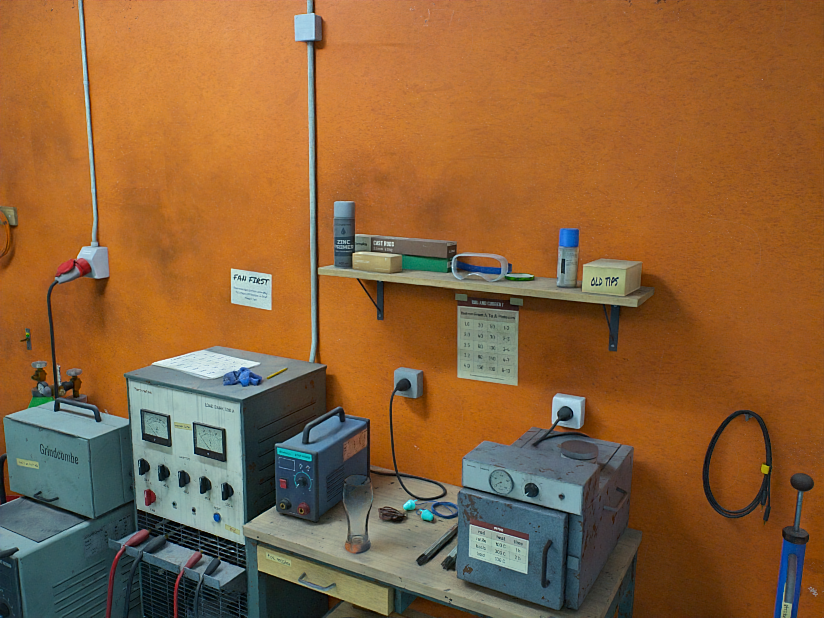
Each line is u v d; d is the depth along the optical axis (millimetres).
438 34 2160
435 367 2351
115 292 3032
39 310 3298
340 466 2197
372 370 2472
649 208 1952
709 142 1855
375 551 1968
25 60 3066
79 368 3228
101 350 3136
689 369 1970
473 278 2087
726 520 1988
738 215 1851
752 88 1789
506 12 2052
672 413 2011
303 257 2534
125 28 2762
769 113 1781
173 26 2646
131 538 2390
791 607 1724
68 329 3220
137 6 2715
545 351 2161
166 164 2774
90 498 2436
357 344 2484
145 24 2710
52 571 2370
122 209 2931
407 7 2194
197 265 2782
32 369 3396
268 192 2561
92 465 2420
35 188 3171
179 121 2707
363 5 2264
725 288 1894
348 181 2395
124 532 2606
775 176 1797
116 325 3063
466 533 1773
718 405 1949
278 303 2621
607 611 1835
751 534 1963
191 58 2630
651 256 1970
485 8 2079
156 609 2528
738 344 1901
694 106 1859
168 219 2817
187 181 2737
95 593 2526
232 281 2709
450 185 2221
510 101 2088
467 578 1792
